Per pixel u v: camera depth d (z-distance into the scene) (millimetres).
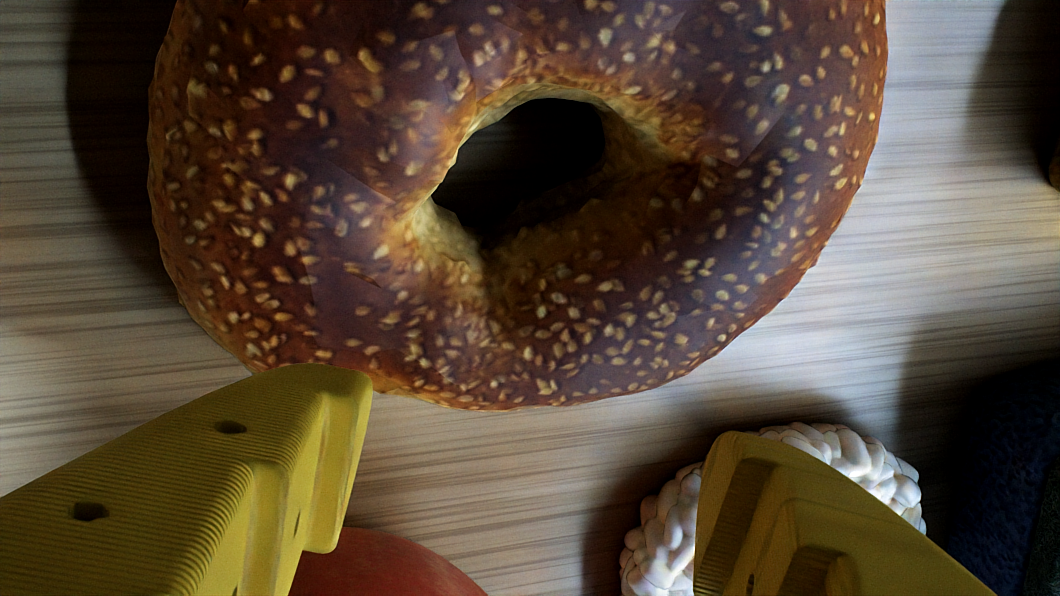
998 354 209
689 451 196
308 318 134
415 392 148
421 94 121
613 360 148
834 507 57
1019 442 199
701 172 138
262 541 51
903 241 187
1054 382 206
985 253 195
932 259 192
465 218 159
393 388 149
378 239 132
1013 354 211
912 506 202
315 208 125
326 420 59
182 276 132
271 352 137
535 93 137
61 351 150
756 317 153
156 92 122
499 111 137
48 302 146
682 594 196
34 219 140
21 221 139
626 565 198
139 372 155
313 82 117
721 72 127
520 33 120
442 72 120
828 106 133
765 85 129
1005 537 209
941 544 233
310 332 135
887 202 182
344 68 117
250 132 119
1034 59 177
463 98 124
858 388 202
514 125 154
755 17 124
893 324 197
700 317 147
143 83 136
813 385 198
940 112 176
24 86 132
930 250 190
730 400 193
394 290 137
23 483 158
